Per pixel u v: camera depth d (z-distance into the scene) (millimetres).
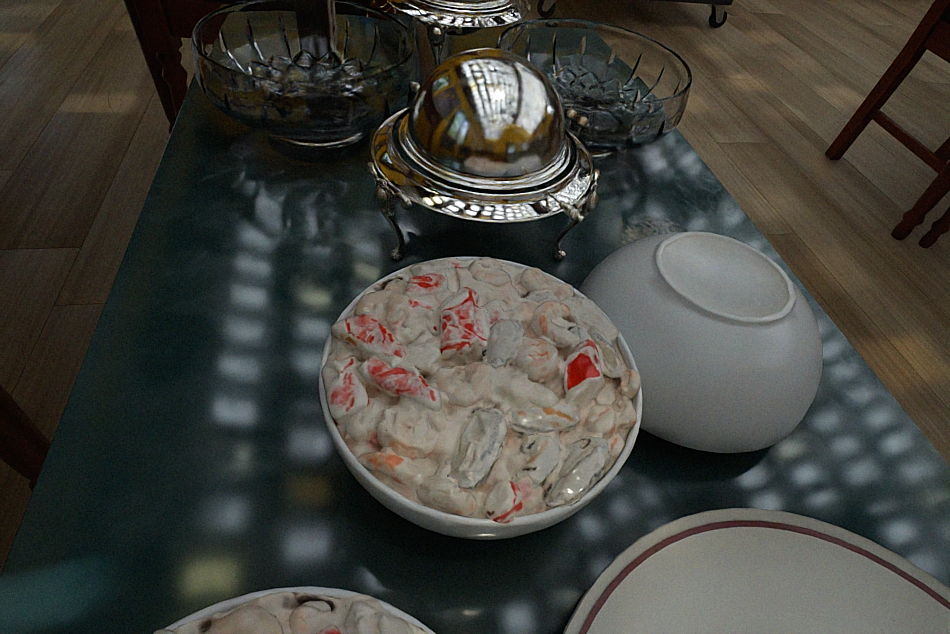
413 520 240
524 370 273
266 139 534
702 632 264
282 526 286
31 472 636
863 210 1460
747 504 324
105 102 1405
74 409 318
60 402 822
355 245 443
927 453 364
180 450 308
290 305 391
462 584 276
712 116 1752
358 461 240
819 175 1565
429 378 269
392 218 400
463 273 326
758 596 277
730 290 329
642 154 597
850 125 1564
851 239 1359
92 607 252
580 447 253
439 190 369
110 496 287
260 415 329
